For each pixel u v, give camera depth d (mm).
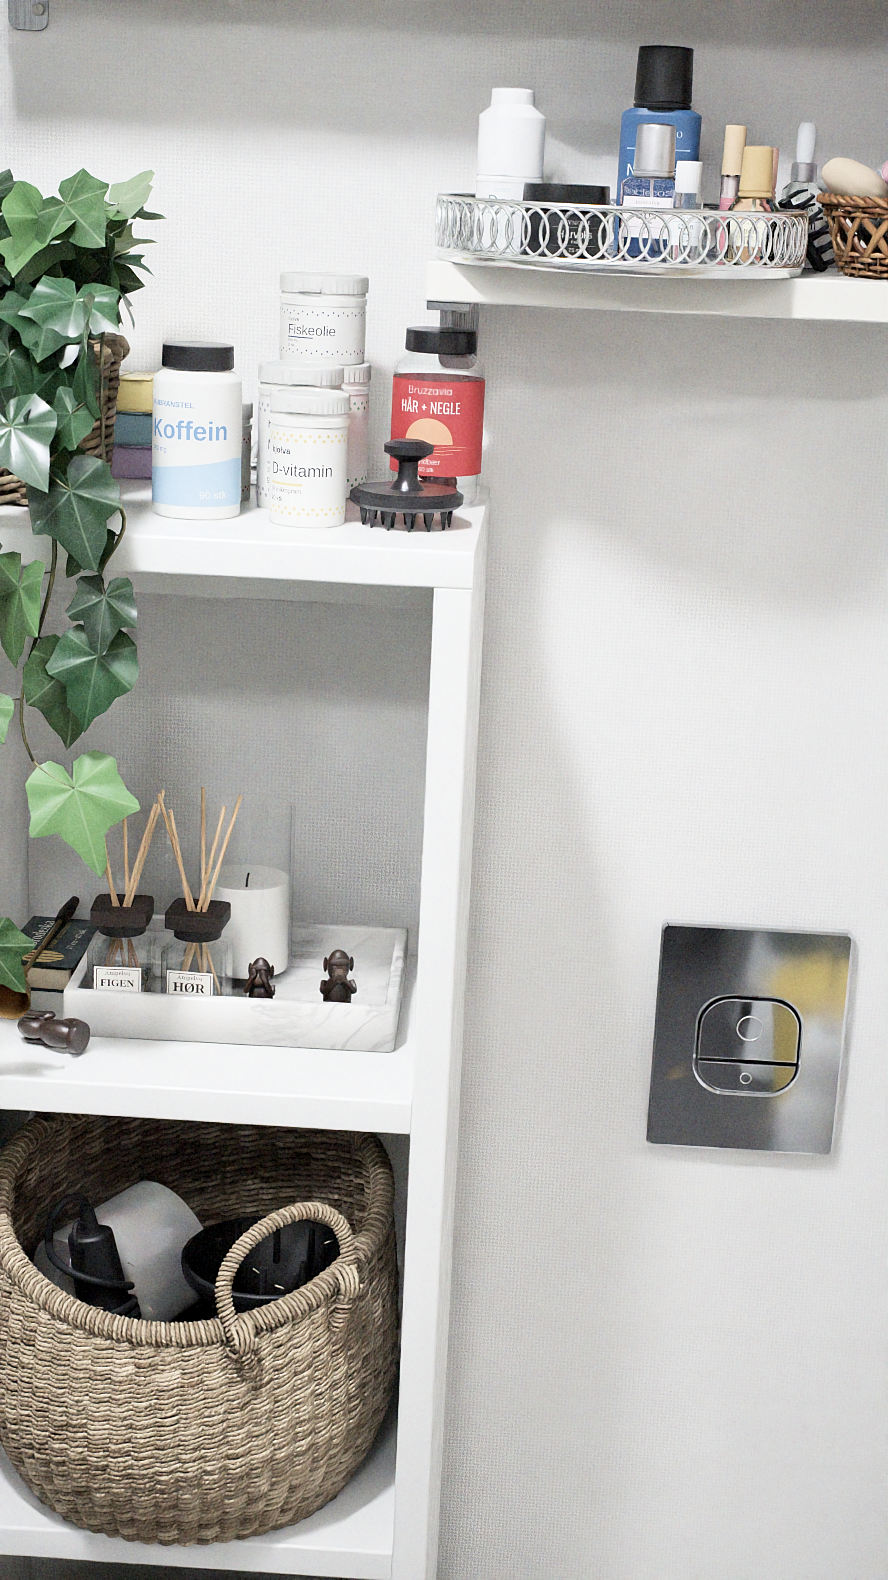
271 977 1691
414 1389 1653
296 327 1651
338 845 1893
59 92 1745
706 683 1841
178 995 1674
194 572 1502
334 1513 1735
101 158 1756
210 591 1794
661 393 1782
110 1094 1604
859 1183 1950
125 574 1794
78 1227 1792
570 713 1853
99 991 1675
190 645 1854
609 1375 2009
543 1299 1993
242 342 1788
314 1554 1694
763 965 1887
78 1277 1684
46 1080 1605
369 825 1887
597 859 1885
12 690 1787
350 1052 1677
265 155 1750
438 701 1517
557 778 1868
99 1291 1696
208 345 1552
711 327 1767
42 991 1767
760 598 1821
